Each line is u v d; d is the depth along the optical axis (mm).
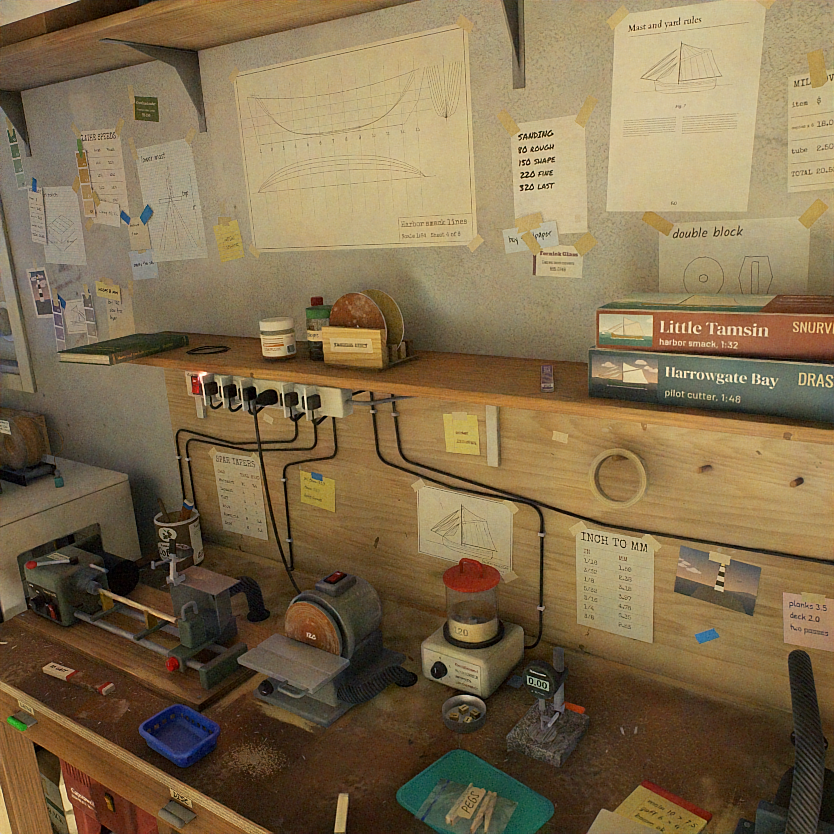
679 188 1163
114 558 1708
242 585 1566
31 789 1701
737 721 1234
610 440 1302
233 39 1547
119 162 1873
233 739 1259
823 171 1052
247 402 1434
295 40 1494
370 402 1323
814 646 1193
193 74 1649
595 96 1202
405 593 1659
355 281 1559
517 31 1237
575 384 1174
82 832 1741
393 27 1368
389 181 1452
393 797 1118
